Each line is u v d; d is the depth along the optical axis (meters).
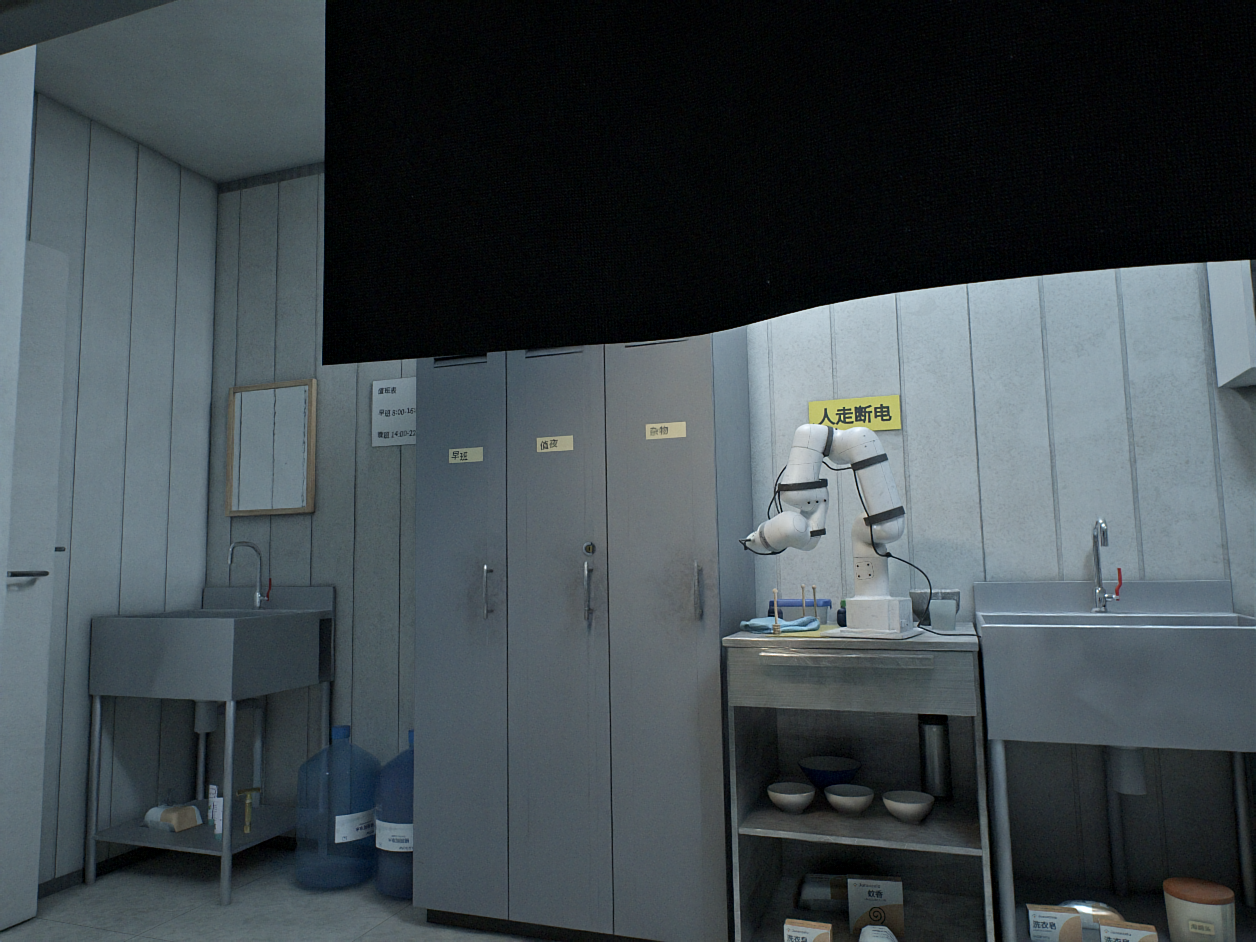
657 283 0.406
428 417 2.573
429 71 0.429
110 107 2.952
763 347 2.704
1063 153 0.323
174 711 3.220
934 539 2.480
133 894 2.738
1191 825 2.206
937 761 2.259
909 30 0.346
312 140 3.207
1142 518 2.306
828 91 0.359
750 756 2.228
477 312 0.415
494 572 2.450
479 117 0.421
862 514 2.093
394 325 0.423
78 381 2.936
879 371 2.576
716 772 2.183
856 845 2.468
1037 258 0.321
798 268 0.363
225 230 3.520
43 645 2.625
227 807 2.665
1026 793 2.341
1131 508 2.317
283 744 3.191
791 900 2.354
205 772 3.303
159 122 3.057
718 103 0.397
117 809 2.983
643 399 2.343
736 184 0.389
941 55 0.340
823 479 2.134
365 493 3.168
